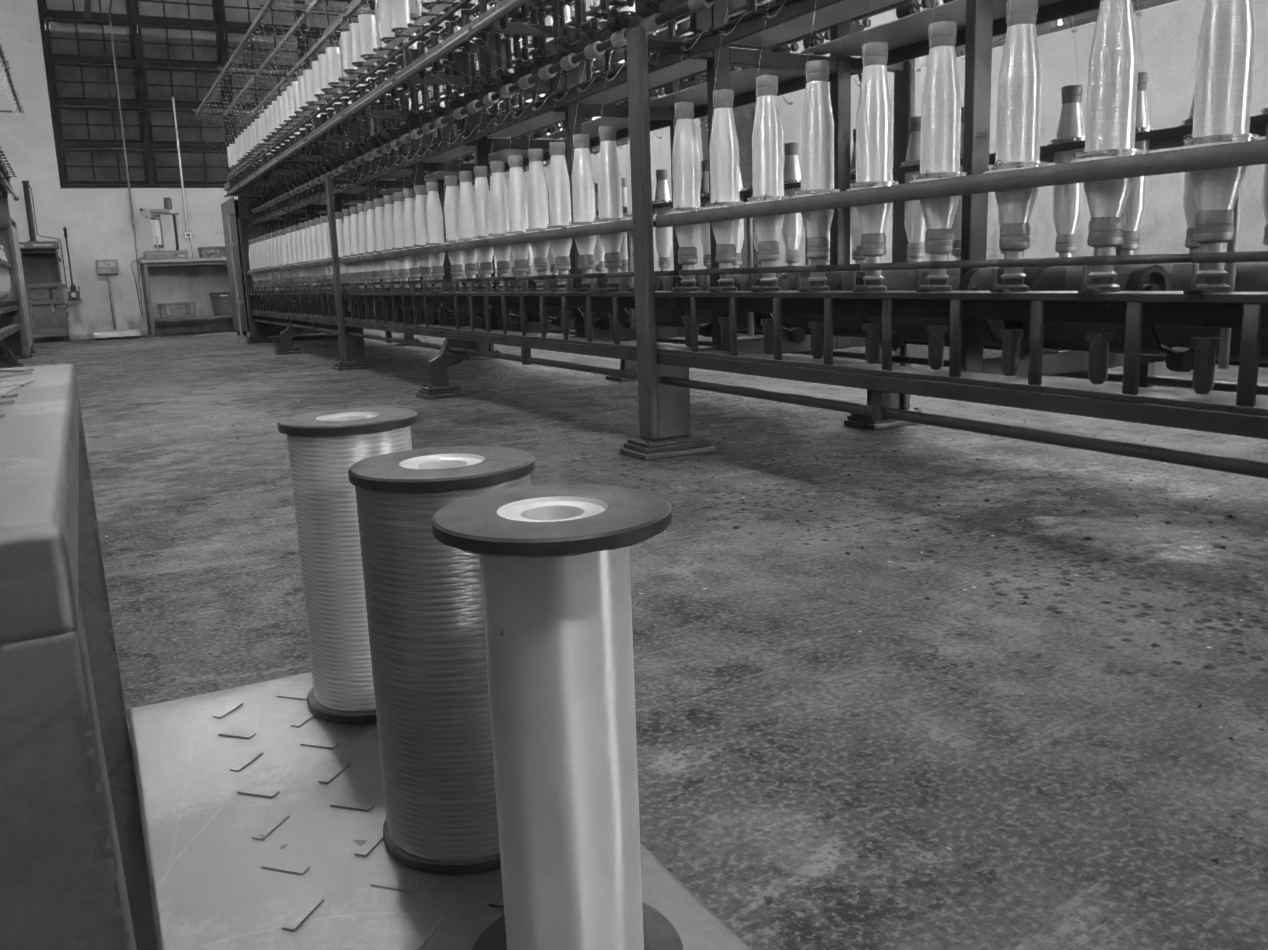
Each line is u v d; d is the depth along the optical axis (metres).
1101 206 1.469
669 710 1.123
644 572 1.645
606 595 0.332
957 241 2.712
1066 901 0.759
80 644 0.182
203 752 0.571
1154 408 1.413
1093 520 1.868
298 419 0.598
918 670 1.208
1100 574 1.547
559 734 0.334
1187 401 1.368
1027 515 1.923
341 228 5.709
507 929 0.366
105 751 0.610
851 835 0.861
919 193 1.740
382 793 0.520
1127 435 2.748
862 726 1.066
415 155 4.621
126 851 0.625
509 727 0.340
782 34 2.503
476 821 0.444
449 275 5.942
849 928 0.739
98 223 10.920
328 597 0.591
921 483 2.236
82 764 0.184
